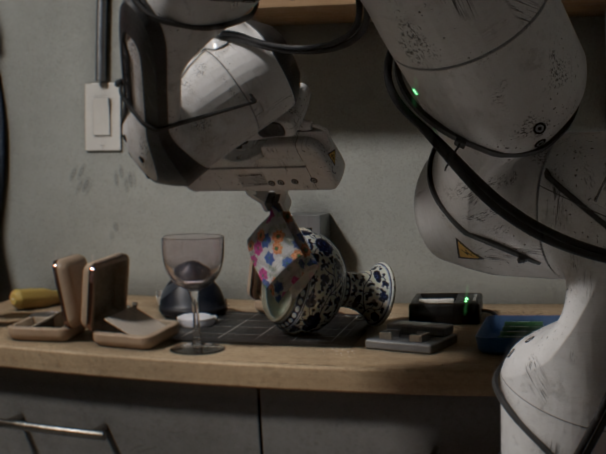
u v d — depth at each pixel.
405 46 0.570
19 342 1.139
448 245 0.732
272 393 1.103
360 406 1.092
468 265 0.741
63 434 1.086
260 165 1.084
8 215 1.593
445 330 1.186
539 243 0.685
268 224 1.138
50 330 1.148
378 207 1.525
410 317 1.329
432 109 0.612
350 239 1.528
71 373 1.105
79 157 1.578
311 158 1.058
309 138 1.054
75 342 1.159
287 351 1.151
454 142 0.616
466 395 1.056
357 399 1.093
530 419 0.683
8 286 1.592
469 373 1.055
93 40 1.578
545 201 0.678
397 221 1.521
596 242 0.658
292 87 0.922
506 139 0.607
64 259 1.167
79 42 1.581
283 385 1.076
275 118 0.937
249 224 1.546
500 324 1.274
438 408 1.083
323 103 1.535
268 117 0.921
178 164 0.865
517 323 1.245
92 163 1.576
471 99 0.586
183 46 0.743
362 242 1.526
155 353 1.117
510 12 0.558
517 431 0.692
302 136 1.056
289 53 0.859
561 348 0.670
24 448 1.138
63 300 1.150
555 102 0.603
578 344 0.667
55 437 1.133
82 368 1.103
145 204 1.565
